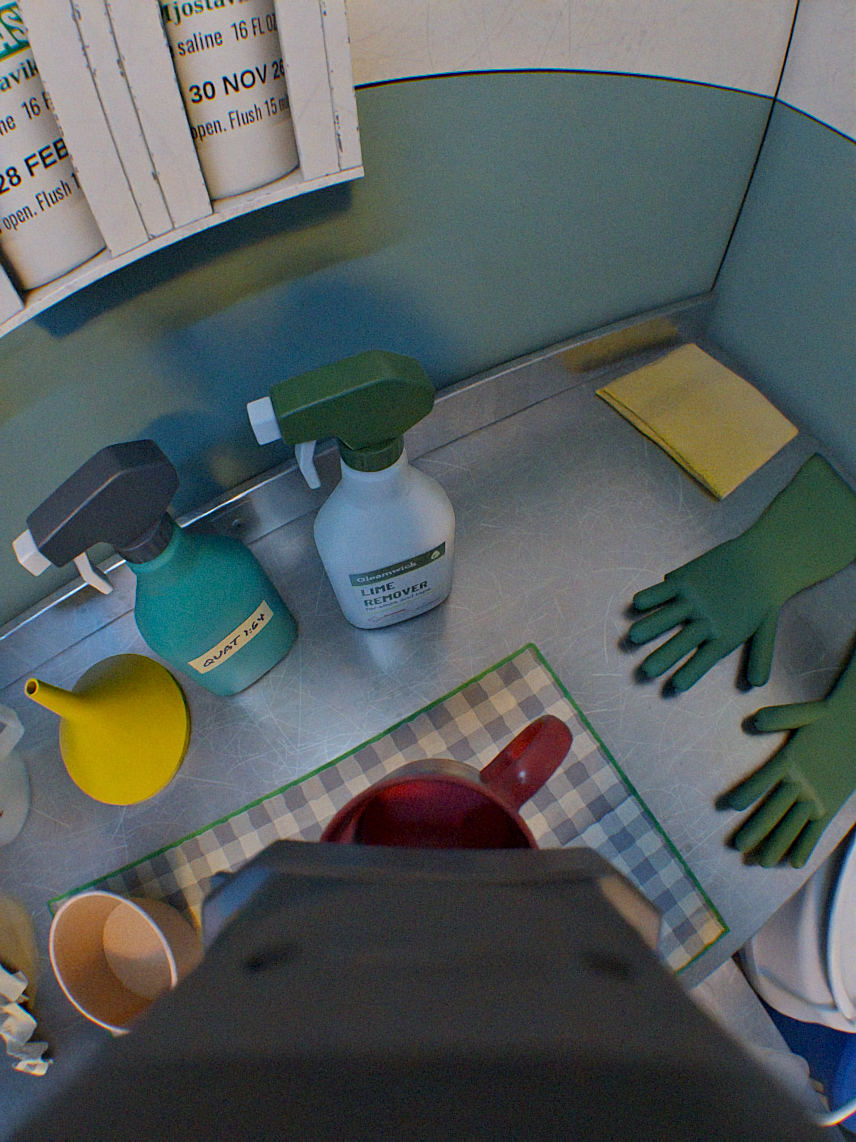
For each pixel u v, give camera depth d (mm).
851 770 361
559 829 383
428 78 241
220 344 341
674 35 245
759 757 396
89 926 320
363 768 411
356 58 209
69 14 79
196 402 369
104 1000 280
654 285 534
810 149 340
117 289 262
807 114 317
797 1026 552
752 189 442
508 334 492
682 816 381
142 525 262
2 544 349
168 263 269
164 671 440
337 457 478
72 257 170
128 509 247
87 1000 267
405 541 354
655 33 242
